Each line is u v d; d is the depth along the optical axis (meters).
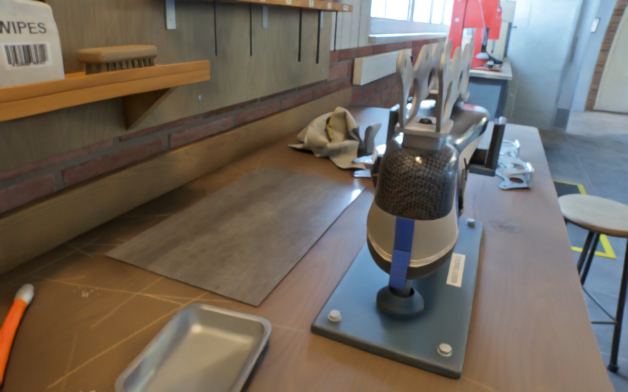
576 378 0.379
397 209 0.365
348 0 1.448
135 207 0.688
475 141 0.475
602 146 4.810
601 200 1.550
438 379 0.378
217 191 0.761
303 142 1.099
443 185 0.351
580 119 6.308
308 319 0.449
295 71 1.102
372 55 1.787
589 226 1.356
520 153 1.086
